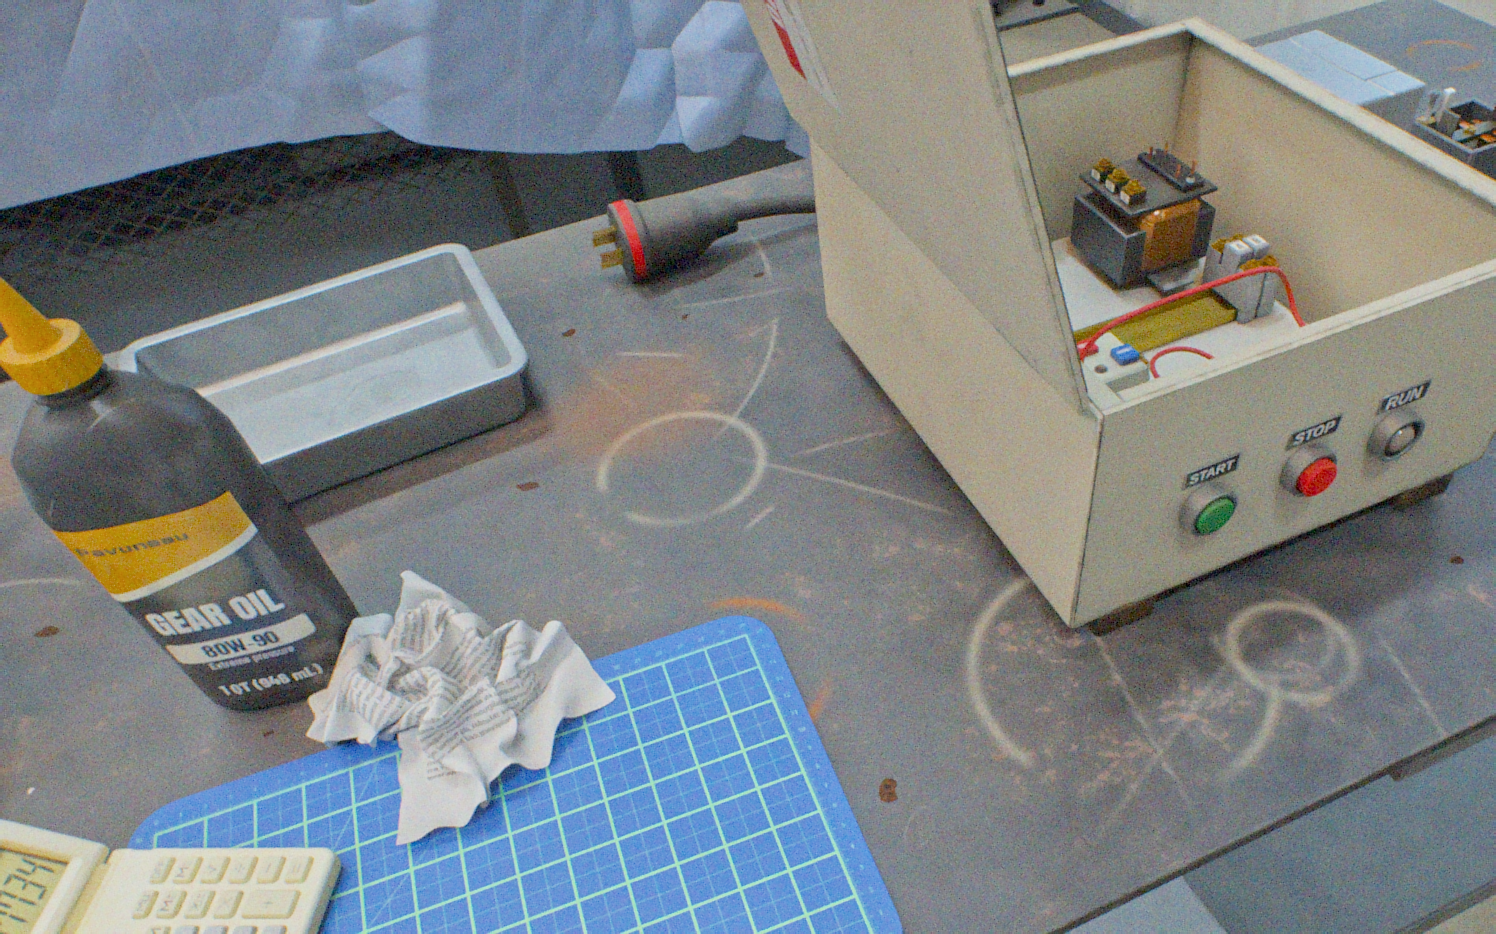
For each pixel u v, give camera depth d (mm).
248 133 1819
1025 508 578
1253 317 722
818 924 500
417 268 822
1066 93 733
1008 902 505
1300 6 2524
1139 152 796
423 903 518
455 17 1690
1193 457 519
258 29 1728
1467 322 539
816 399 756
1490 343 562
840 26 446
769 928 500
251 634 556
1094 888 507
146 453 469
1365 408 555
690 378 781
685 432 741
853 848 524
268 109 1809
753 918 504
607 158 2337
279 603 549
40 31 1624
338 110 1810
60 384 446
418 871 529
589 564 664
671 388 774
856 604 630
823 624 622
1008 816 534
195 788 573
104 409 460
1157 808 532
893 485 694
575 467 724
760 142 2409
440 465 734
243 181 2156
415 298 834
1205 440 514
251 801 562
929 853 524
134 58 1696
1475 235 597
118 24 1663
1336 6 2435
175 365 780
